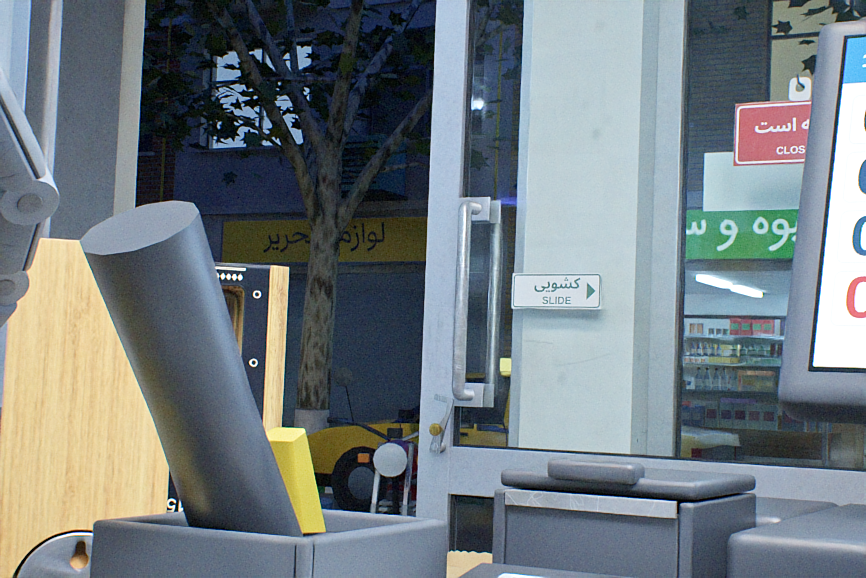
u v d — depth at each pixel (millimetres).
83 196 3027
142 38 3240
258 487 429
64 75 2976
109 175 3100
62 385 561
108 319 568
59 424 560
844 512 568
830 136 578
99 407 565
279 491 438
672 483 477
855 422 540
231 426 418
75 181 3005
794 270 560
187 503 430
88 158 3041
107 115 3095
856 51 589
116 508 564
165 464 571
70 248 565
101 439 564
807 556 451
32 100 2913
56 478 558
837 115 580
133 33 3253
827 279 551
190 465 420
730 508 508
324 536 417
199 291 401
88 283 566
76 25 3009
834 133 577
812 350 541
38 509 556
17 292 441
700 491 476
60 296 563
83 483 561
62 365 562
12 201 416
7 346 557
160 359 403
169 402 411
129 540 436
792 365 542
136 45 3246
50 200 422
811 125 585
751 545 459
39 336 560
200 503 426
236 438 420
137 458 568
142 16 3246
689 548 468
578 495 485
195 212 403
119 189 3234
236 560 417
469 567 1277
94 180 3058
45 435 558
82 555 565
